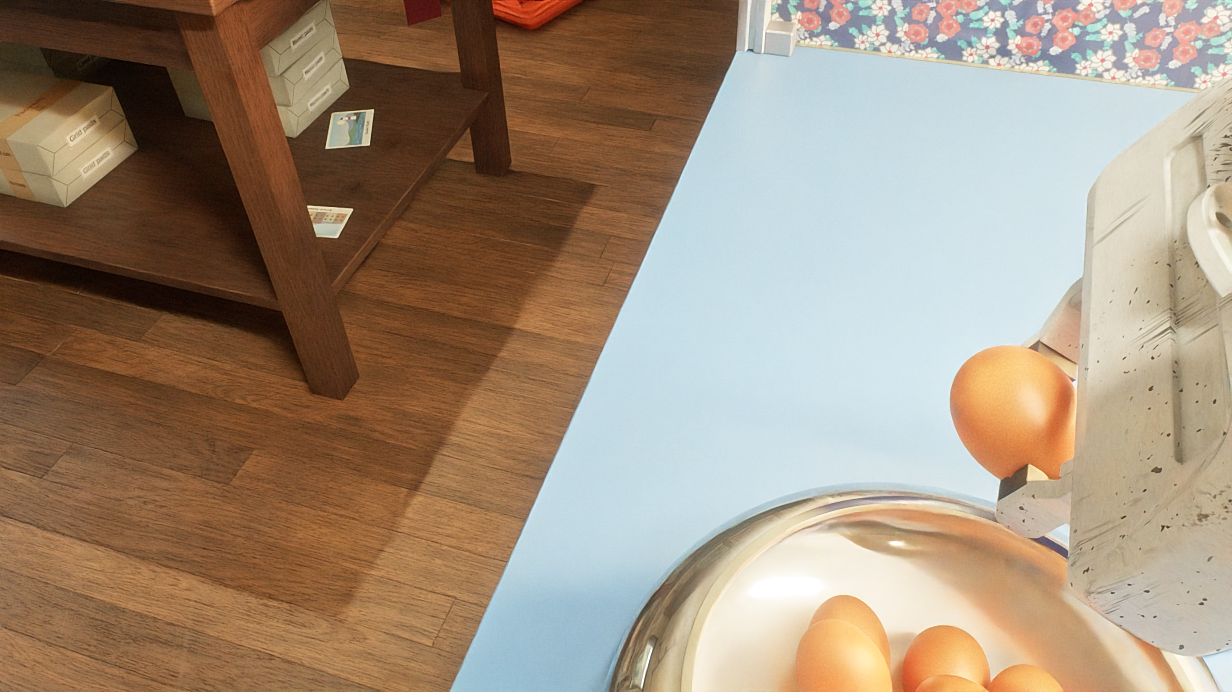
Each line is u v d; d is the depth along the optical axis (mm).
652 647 460
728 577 467
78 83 1929
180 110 2116
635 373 725
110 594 1521
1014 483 334
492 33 2087
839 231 839
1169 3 934
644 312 772
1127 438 275
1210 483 228
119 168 1962
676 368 727
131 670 1430
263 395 1816
